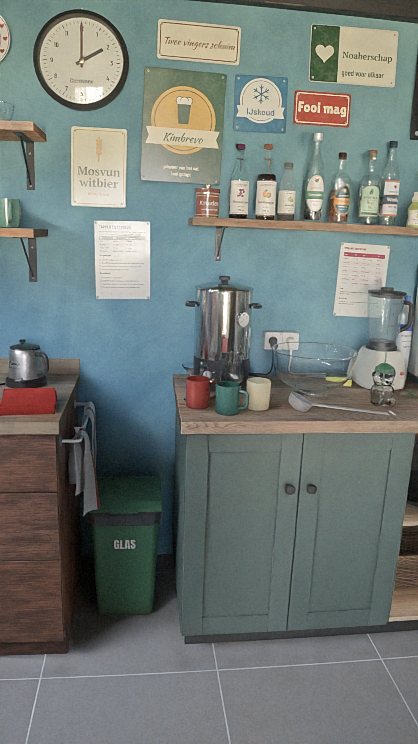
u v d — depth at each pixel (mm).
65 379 2156
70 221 2122
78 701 1765
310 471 1860
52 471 1741
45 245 2131
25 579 1817
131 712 1734
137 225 2153
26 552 1795
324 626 2016
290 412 1863
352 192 2222
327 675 1918
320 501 1900
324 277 2290
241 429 1758
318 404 1878
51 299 2181
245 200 2074
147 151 2090
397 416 1863
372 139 2182
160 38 2002
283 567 1935
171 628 2127
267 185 2025
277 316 2305
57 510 1774
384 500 1924
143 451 2374
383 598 2017
